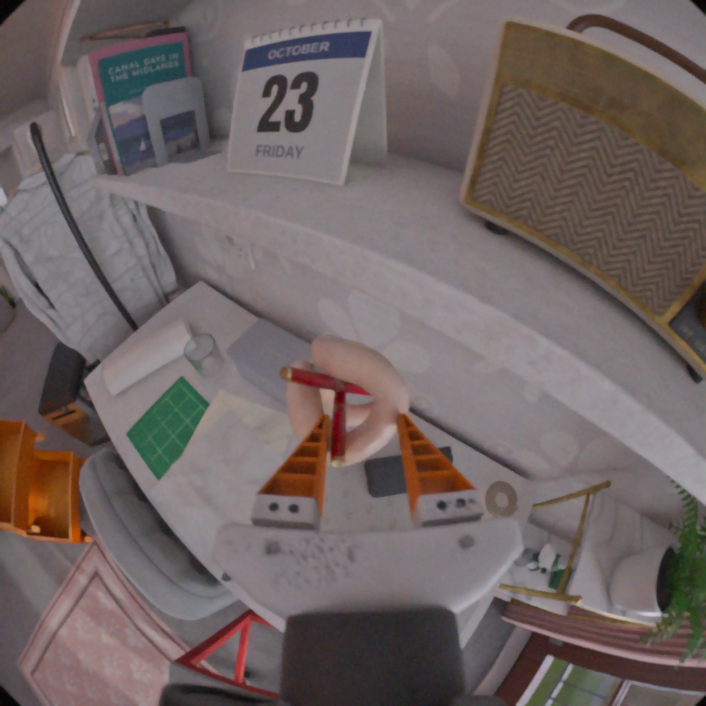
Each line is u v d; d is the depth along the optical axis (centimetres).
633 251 8.4
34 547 59.4
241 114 16.5
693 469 6.5
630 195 7.0
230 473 48.9
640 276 8.7
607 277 10.4
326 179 17.4
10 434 59.0
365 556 7.5
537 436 43.8
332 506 47.5
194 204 17.8
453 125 20.7
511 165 10.4
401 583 6.6
